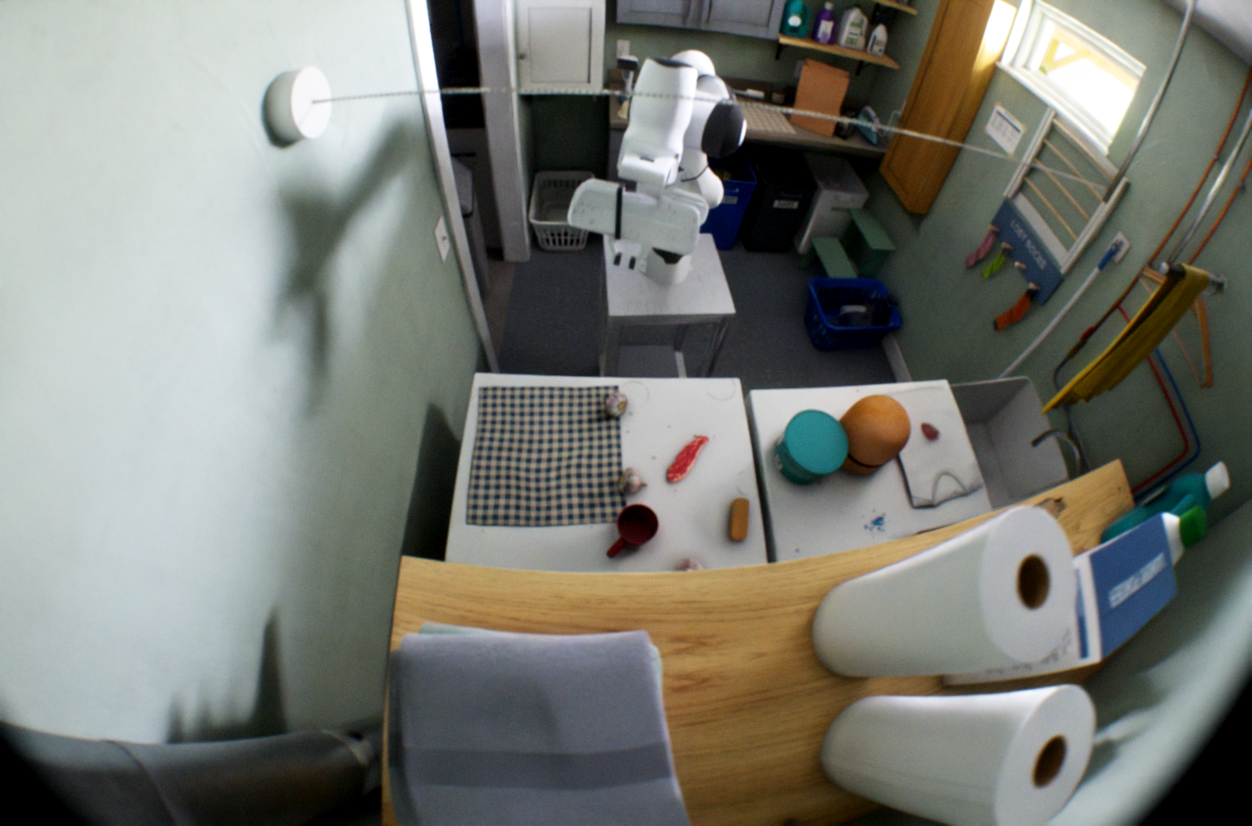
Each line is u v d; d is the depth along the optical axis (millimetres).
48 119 140
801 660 371
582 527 883
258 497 431
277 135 470
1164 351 655
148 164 267
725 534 876
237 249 420
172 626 228
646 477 964
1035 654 145
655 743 215
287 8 430
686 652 387
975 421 1474
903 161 2053
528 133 2644
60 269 175
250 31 373
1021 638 157
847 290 2485
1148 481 622
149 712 141
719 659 380
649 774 198
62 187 169
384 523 795
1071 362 1085
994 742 120
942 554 259
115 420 230
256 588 383
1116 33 686
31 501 116
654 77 578
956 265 1817
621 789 189
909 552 445
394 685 237
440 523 1143
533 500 917
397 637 376
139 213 264
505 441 1006
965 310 1747
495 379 1117
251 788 124
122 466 229
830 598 401
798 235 2942
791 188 2529
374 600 694
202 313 362
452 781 181
